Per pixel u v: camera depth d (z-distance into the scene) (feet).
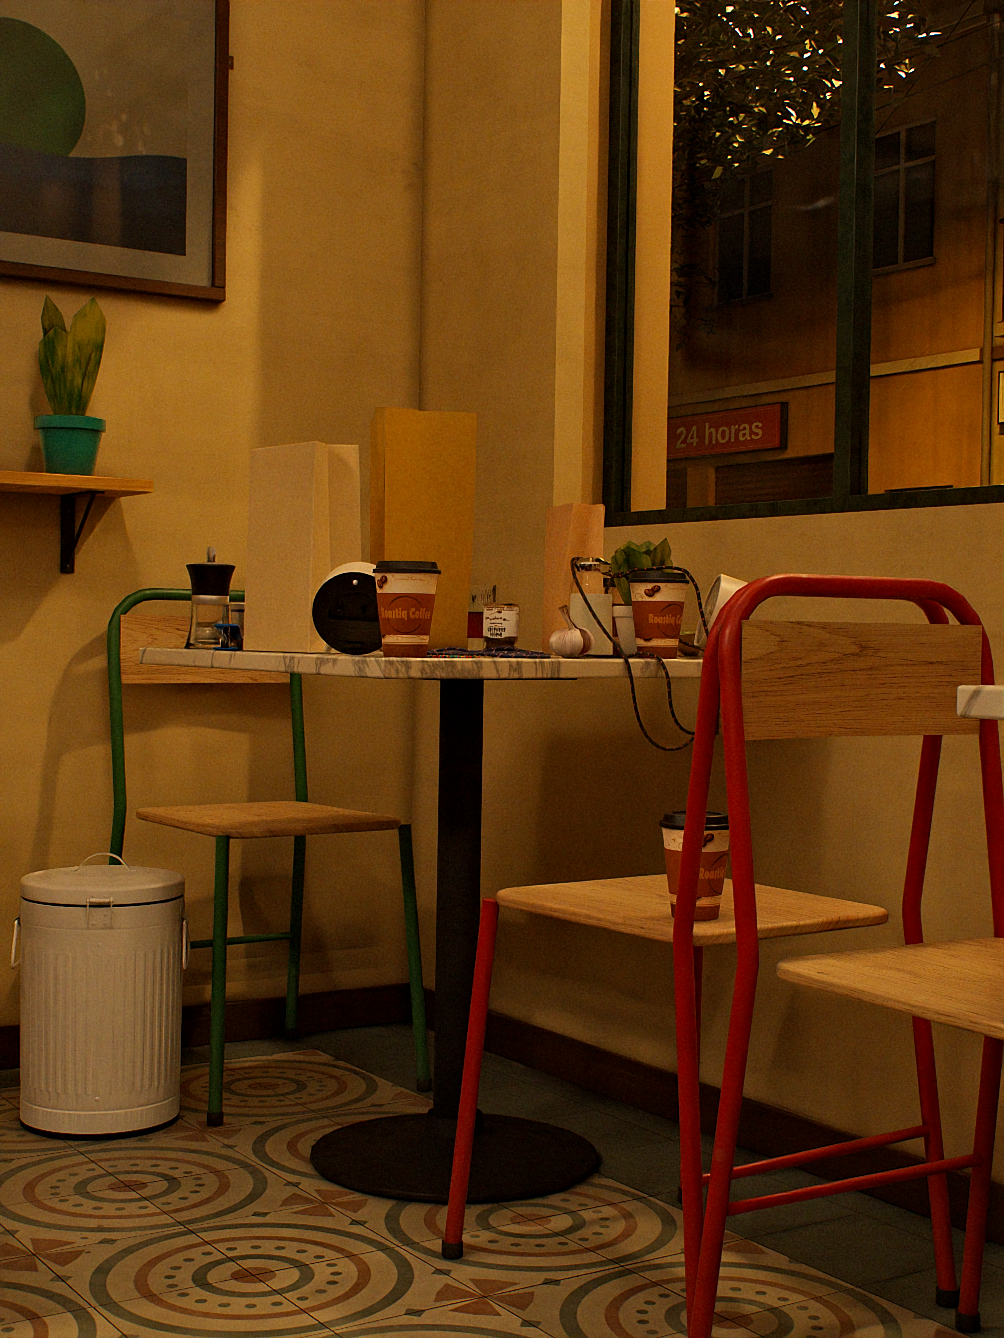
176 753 10.864
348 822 9.772
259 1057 10.703
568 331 10.472
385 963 11.691
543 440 10.530
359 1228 7.697
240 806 10.530
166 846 10.844
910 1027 8.099
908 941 6.995
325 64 11.291
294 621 7.956
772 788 8.869
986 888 7.735
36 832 10.406
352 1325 6.628
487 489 11.029
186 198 10.765
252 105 11.028
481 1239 7.583
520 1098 9.870
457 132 11.334
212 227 10.859
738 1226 7.805
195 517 10.893
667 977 9.550
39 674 10.392
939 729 6.468
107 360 10.566
